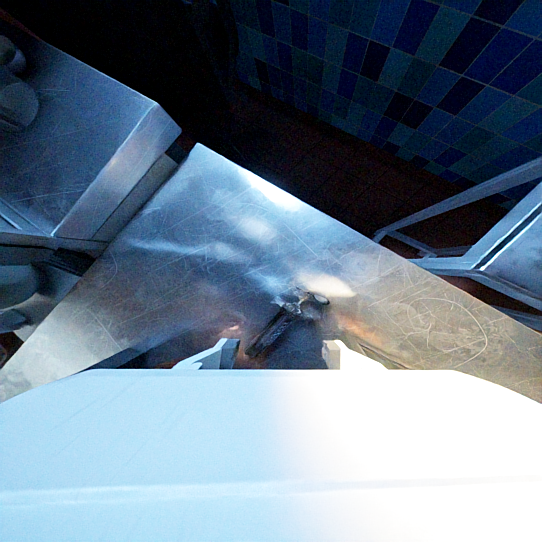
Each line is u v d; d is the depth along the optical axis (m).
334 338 0.178
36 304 0.281
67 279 0.270
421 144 0.776
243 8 0.681
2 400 0.254
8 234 0.154
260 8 0.649
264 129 1.021
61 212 0.176
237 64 0.937
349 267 0.175
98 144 0.167
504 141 0.605
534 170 0.303
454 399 0.054
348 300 0.175
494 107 0.543
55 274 0.274
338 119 0.898
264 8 0.643
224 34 0.598
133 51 0.472
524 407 0.051
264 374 0.063
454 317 0.160
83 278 0.228
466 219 0.933
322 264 0.179
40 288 0.277
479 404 0.052
